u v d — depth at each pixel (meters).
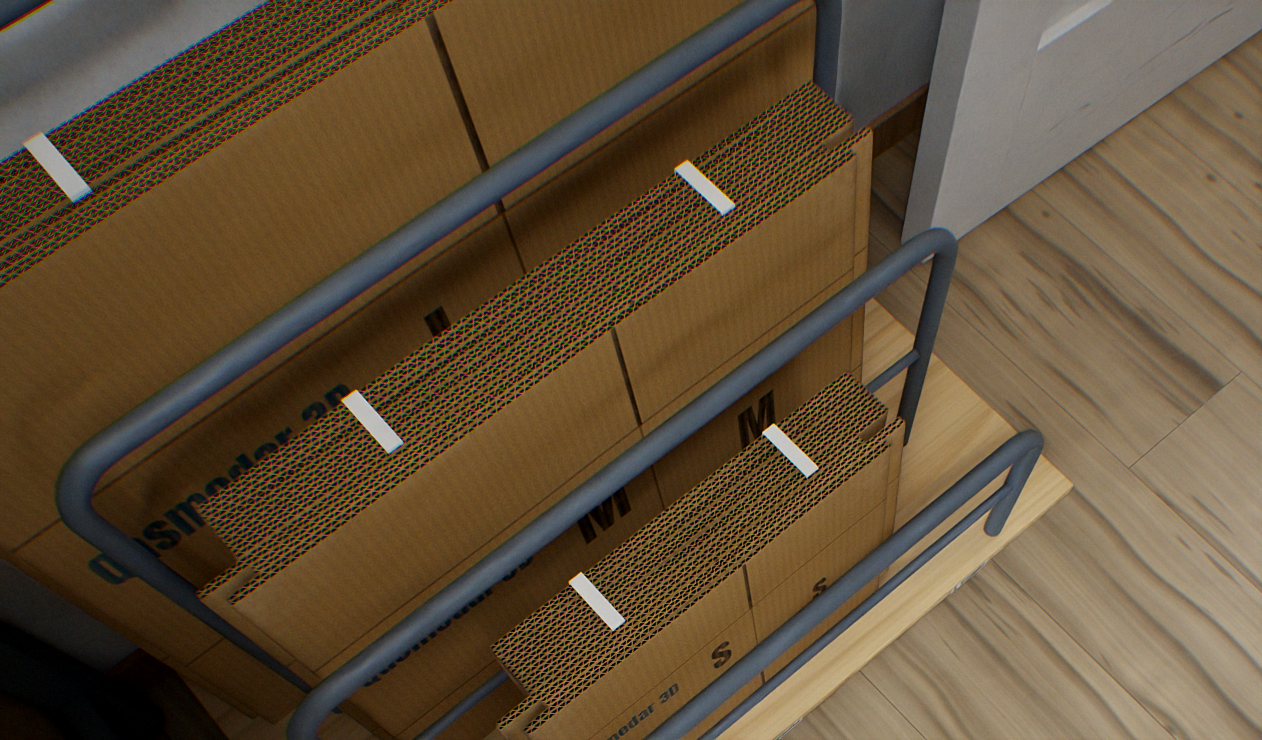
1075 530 1.139
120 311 0.605
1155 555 1.132
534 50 0.665
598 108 0.647
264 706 0.968
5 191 0.565
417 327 0.768
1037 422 1.174
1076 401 1.181
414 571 0.738
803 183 0.730
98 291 0.587
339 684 0.671
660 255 0.710
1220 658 1.101
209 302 0.640
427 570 0.748
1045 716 1.082
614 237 0.715
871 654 1.026
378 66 0.604
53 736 0.901
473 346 0.690
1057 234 1.242
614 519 0.872
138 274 0.596
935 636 1.104
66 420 0.630
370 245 0.689
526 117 0.698
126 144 0.574
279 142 0.597
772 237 0.739
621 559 0.780
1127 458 1.163
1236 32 1.279
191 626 0.829
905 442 1.079
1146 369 1.194
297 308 0.606
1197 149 1.279
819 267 0.806
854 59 1.107
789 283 0.795
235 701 0.962
